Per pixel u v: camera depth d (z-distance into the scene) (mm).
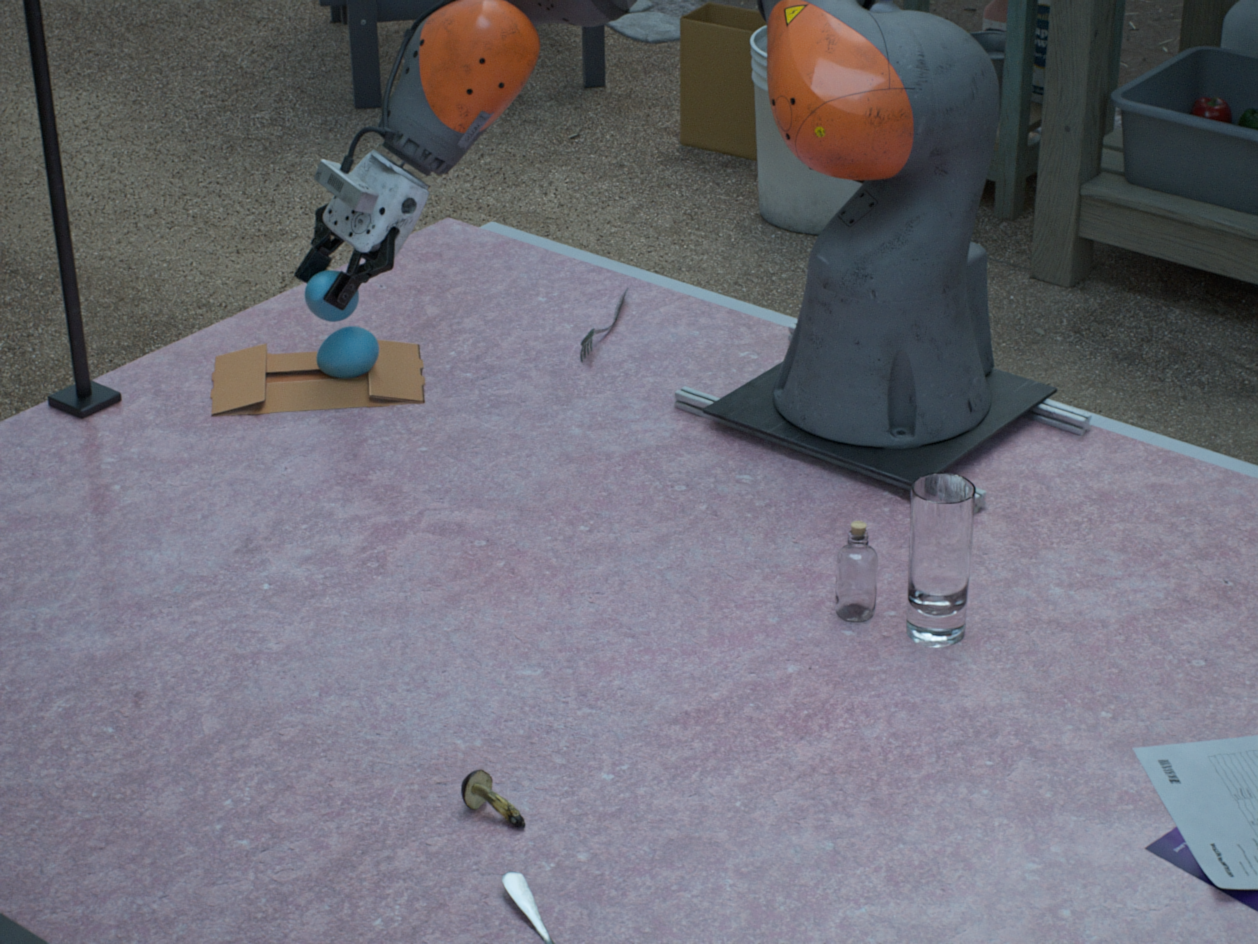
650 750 2213
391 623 2404
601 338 2960
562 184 5240
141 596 2452
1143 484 2634
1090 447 2708
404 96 2739
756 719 2254
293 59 5951
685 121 5400
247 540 2546
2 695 2299
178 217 5100
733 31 5237
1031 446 2711
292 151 5421
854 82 2490
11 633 2394
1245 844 2084
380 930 1996
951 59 2518
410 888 2044
